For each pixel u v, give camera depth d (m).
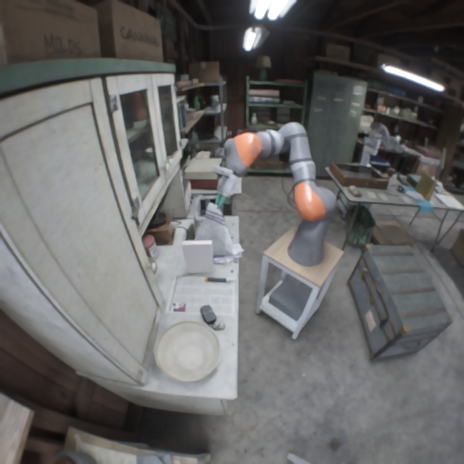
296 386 1.326
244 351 1.561
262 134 1.021
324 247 1.400
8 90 0.171
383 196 1.909
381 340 1.316
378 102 3.111
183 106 1.537
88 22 0.320
